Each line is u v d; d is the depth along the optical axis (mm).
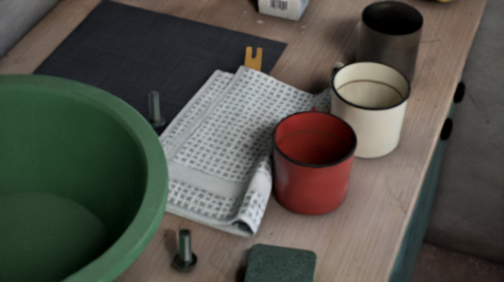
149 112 1038
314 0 1273
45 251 904
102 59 1151
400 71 1107
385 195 984
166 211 956
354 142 930
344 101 981
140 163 852
